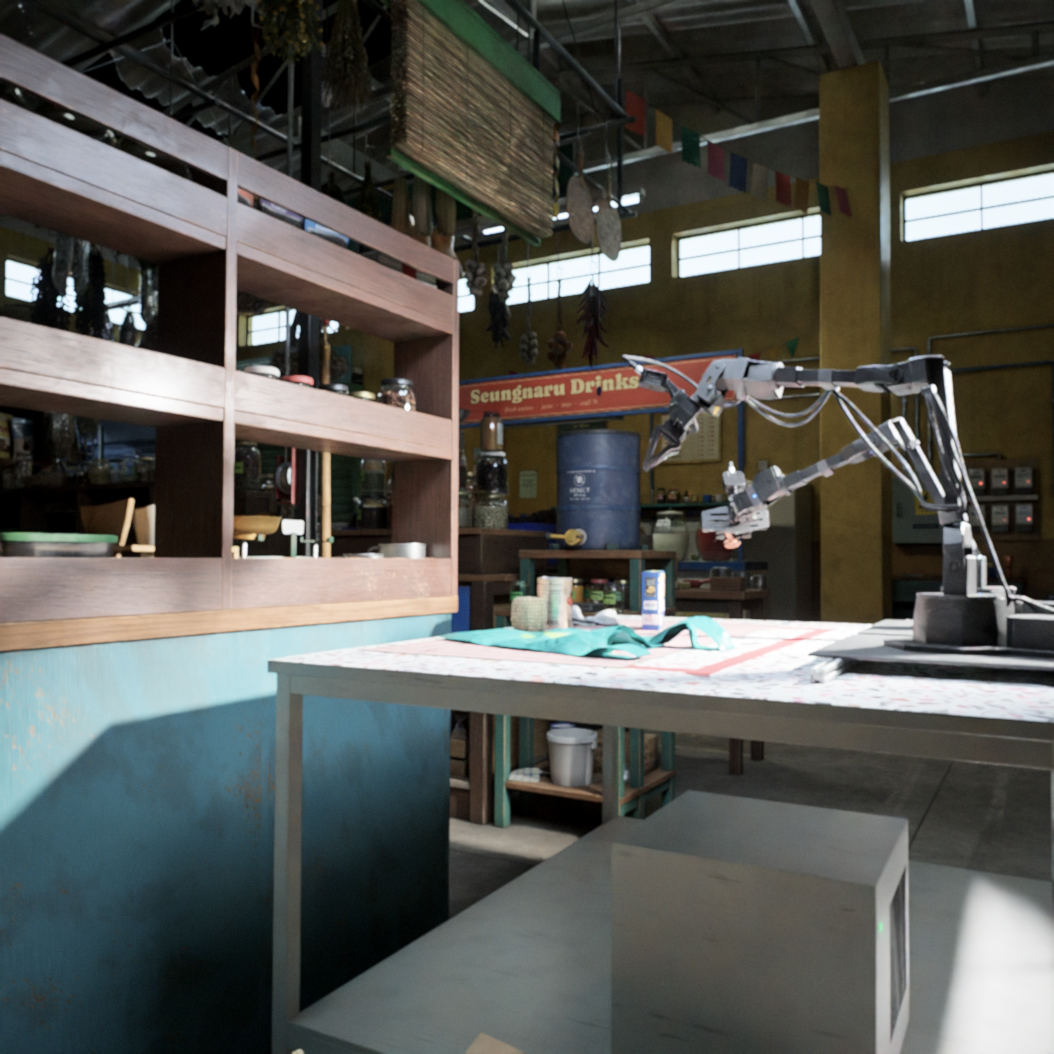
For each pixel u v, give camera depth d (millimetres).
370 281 1913
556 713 1188
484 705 1241
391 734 1974
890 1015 1224
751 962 1198
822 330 6210
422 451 2066
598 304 4687
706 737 4776
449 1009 1434
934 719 962
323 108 7184
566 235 9515
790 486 1925
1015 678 1238
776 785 3773
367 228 1906
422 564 2061
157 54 7637
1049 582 7232
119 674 1403
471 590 3243
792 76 8129
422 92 2441
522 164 2899
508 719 3189
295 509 8602
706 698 1082
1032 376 7329
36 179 1290
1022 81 7419
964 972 1571
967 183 7684
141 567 1428
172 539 1632
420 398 2219
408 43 2391
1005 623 1341
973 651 1282
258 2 2008
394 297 1982
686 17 7274
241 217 1611
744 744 4601
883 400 6068
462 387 7619
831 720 1012
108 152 1385
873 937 1126
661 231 8979
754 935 1197
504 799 3162
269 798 1667
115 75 7870
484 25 2671
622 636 1570
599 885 1981
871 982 1126
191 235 1518
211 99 3530
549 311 9594
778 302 8378
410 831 2028
